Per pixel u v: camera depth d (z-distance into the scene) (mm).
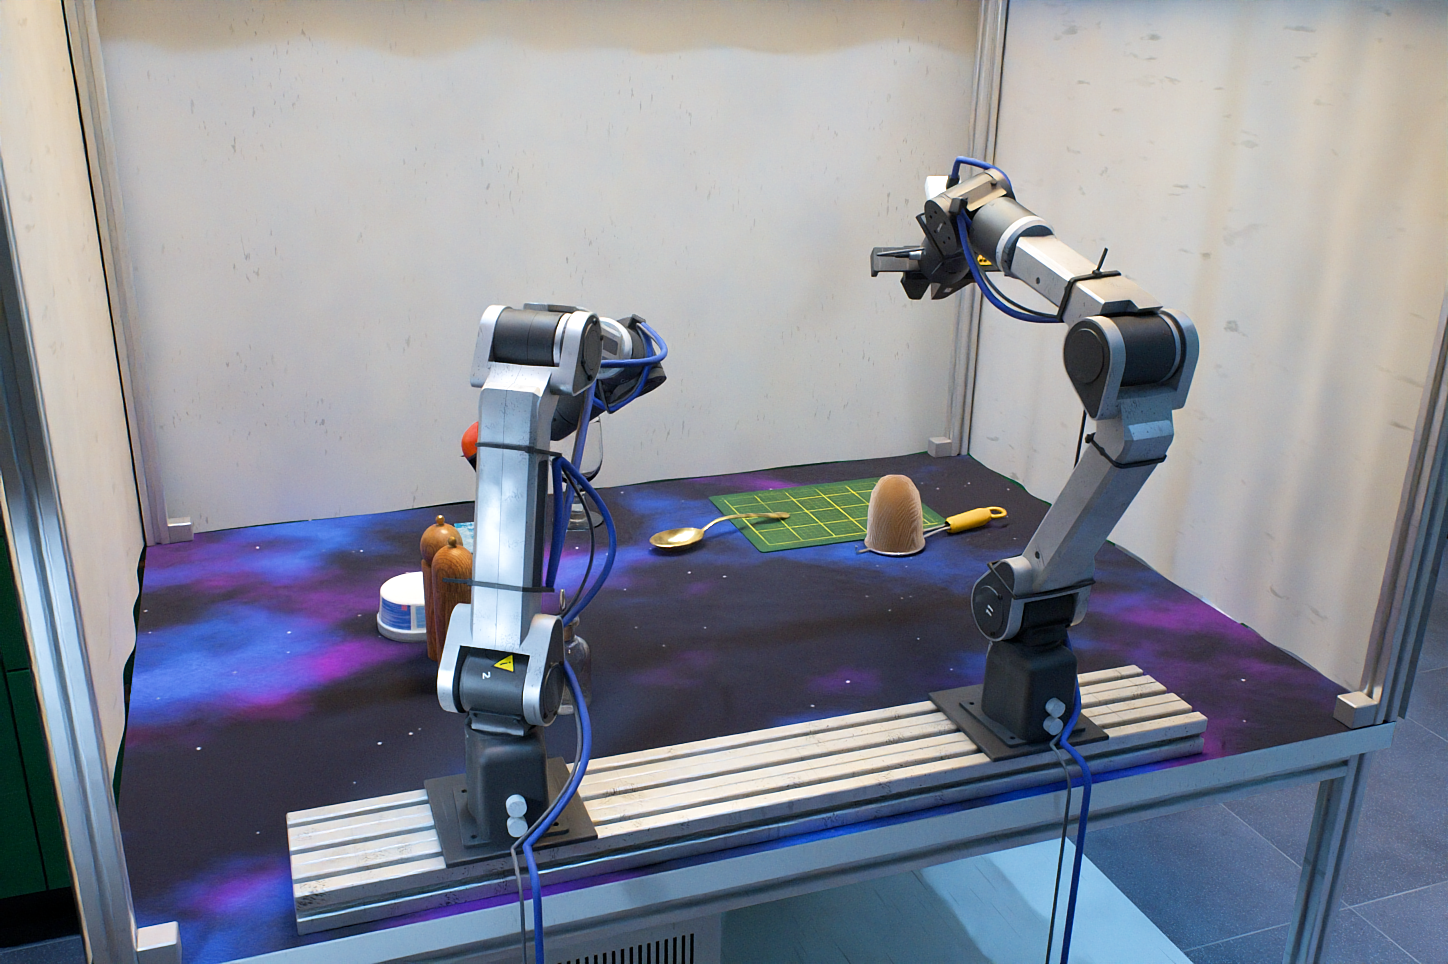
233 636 1554
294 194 1738
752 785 1201
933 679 1473
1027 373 2010
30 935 2119
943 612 1633
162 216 1695
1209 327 1608
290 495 1877
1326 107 1402
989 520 1886
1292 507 1509
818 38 1903
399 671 1479
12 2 1174
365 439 1880
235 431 1821
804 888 1220
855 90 1945
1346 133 1385
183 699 1416
